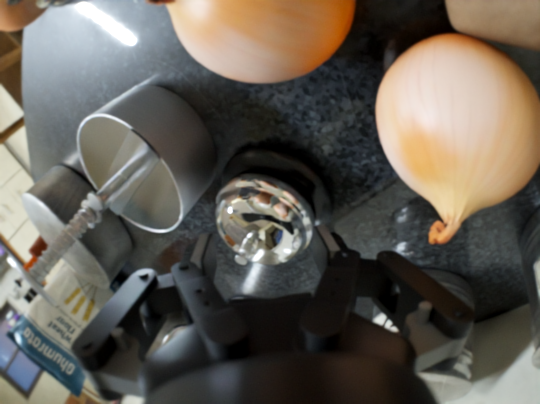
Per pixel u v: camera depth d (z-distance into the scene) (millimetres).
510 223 166
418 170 99
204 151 208
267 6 77
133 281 114
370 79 147
